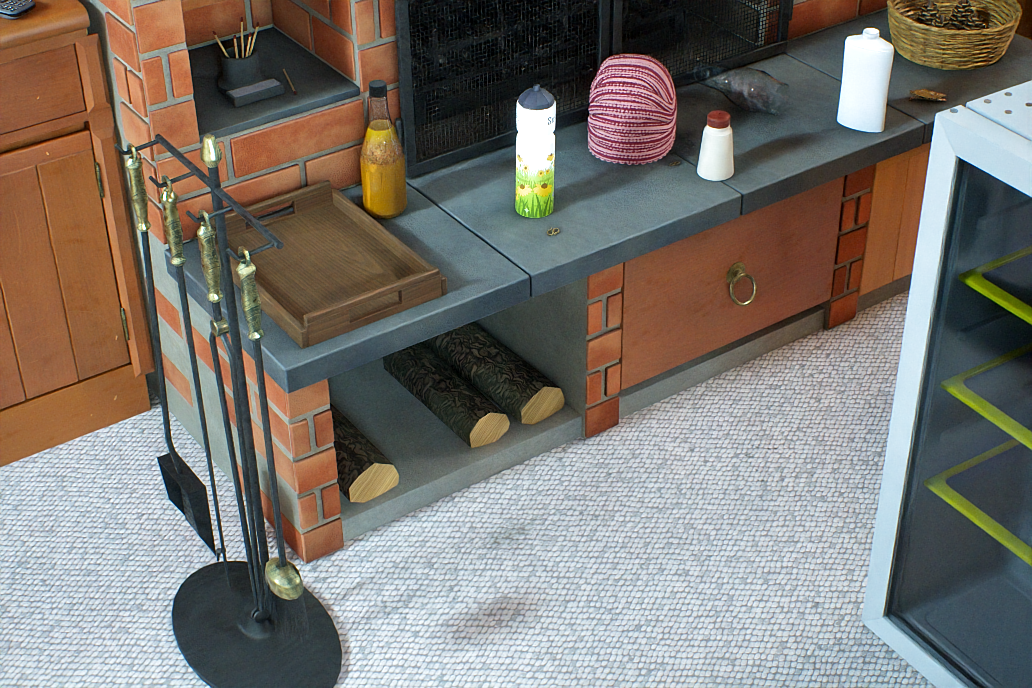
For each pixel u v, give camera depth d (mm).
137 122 2516
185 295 2158
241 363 2193
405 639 2453
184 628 2459
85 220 2675
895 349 3054
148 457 2820
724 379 2984
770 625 2467
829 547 2608
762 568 2570
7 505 2720
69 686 2384
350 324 2409
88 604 2524
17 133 2533
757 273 2898
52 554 2619
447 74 2733
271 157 2643
